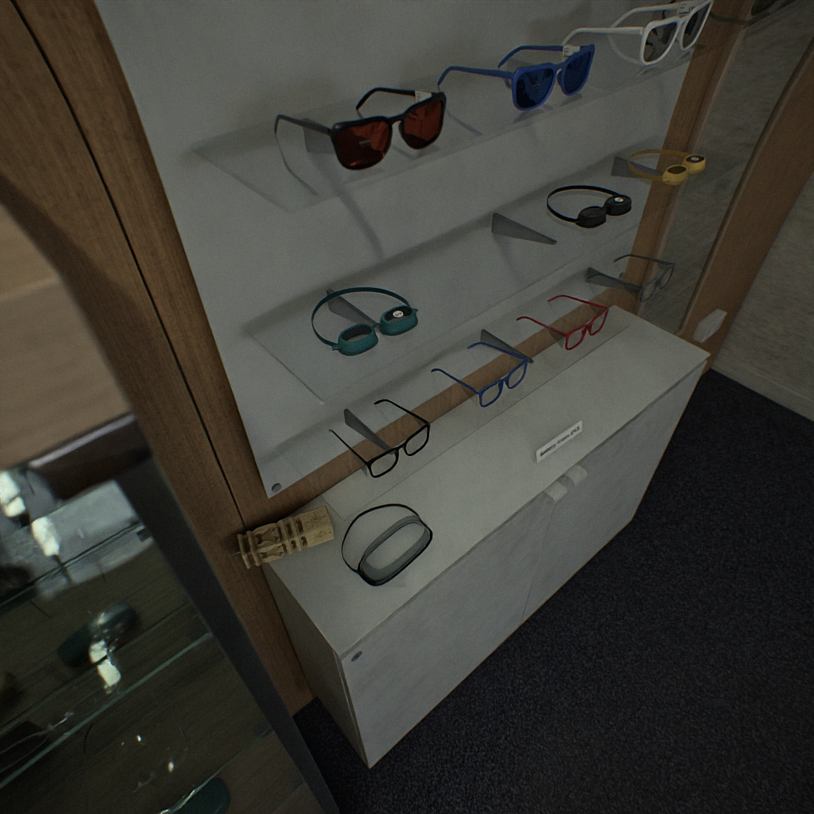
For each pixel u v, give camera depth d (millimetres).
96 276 656
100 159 595
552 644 1900
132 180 626
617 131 1132
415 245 929
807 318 2409
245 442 963
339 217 798
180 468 900
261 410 903
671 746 1689
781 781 1649
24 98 537
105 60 557
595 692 1792
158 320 737
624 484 1662
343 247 832
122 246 657
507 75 632
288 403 935
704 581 2049
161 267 701
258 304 788
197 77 585
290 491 1122
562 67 658
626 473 1603
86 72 553
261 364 851
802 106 1747
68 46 538
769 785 1641
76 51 543
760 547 2142
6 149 547
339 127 518
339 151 533
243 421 891
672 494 2318
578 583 2051
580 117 1031
